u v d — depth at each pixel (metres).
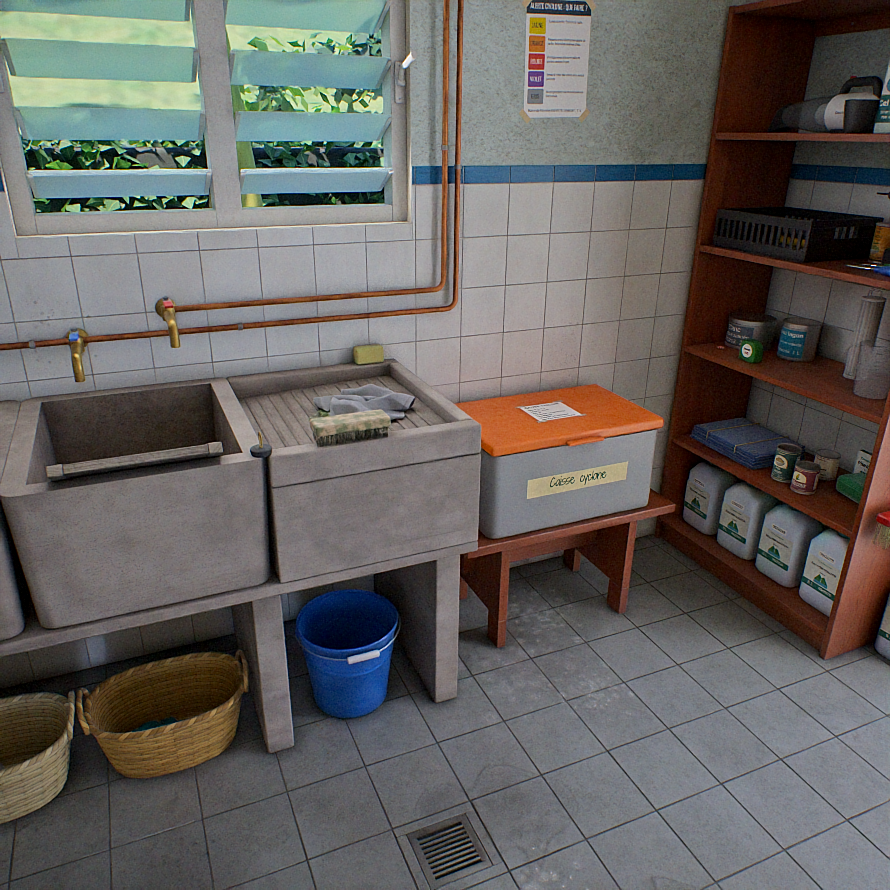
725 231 2.476
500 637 2.298
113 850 1.651
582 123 2.205
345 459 1.614
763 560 2.538
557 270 2.348
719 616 2.476
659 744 1.954
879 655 2.298
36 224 1.768
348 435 1.620
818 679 2.194
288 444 1.730
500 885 1.584
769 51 2.328
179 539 1.534
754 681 2.183
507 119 2.108
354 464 1.628
